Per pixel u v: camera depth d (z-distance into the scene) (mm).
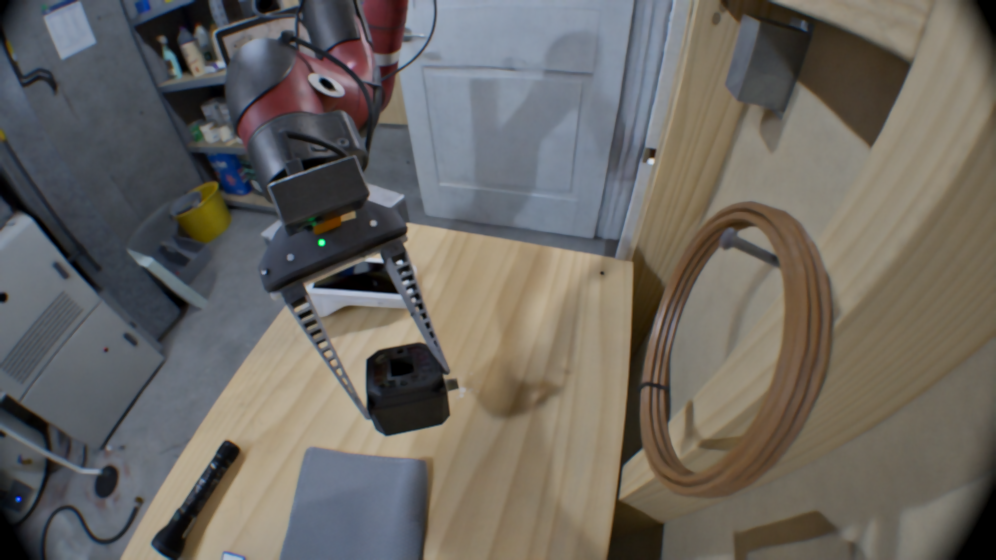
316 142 265
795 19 265
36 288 790
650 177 552
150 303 1379
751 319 314
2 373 653
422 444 378
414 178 2112
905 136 72
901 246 74
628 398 790
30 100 953
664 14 1092
